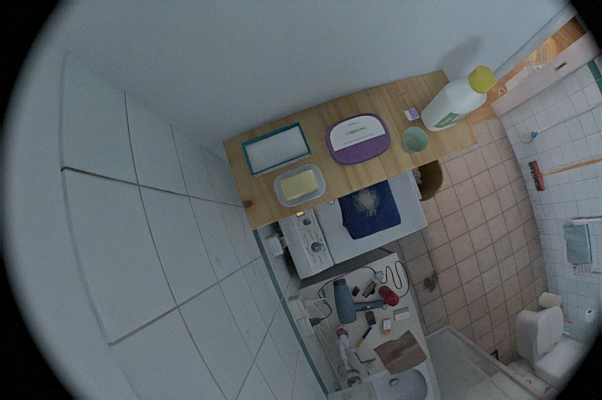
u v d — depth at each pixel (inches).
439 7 14.48
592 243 52.38
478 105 19.24
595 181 48.02
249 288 22.41
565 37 90.91
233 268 20.71
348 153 22.22
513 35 20.60
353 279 47.59
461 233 81.01
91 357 5.05
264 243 35.86
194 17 9.80
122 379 5.75
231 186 30.03
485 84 16.12
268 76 17.60
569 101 49.81
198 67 13.53
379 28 15.83
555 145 61.65
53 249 5.42
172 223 13.82
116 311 6.96
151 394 6.29
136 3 7.34
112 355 5.97
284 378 19.68
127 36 8.72
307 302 35.54
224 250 20.39
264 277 28.80
